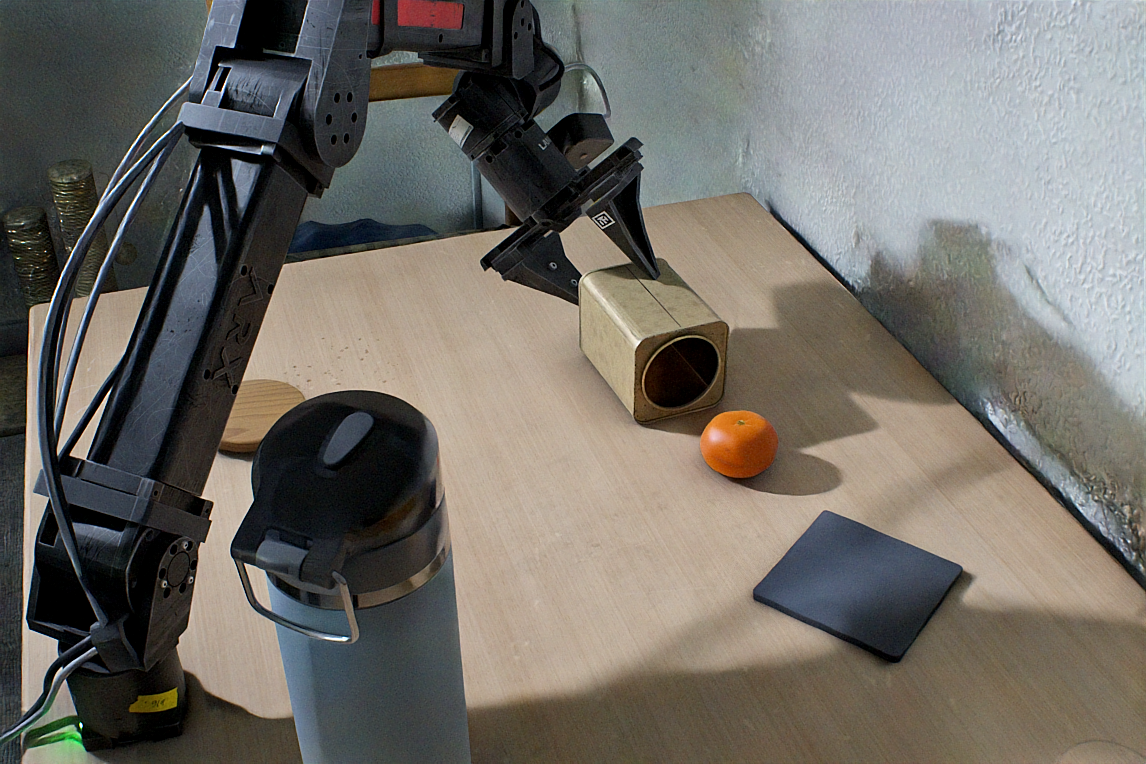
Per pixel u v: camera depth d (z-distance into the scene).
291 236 0.749
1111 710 0.740
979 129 0.946
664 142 1.559
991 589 0.824
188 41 2.230
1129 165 0.801
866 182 1.118
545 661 0.776
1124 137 0.801
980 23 0.920
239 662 0.776
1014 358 0.957
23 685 0.762
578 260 1.183
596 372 1.032
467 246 1.207
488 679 0.765
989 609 0.810
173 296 0.709
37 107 2.206
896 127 1.055
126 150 2.295
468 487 0.913
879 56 1.059
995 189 0.941
